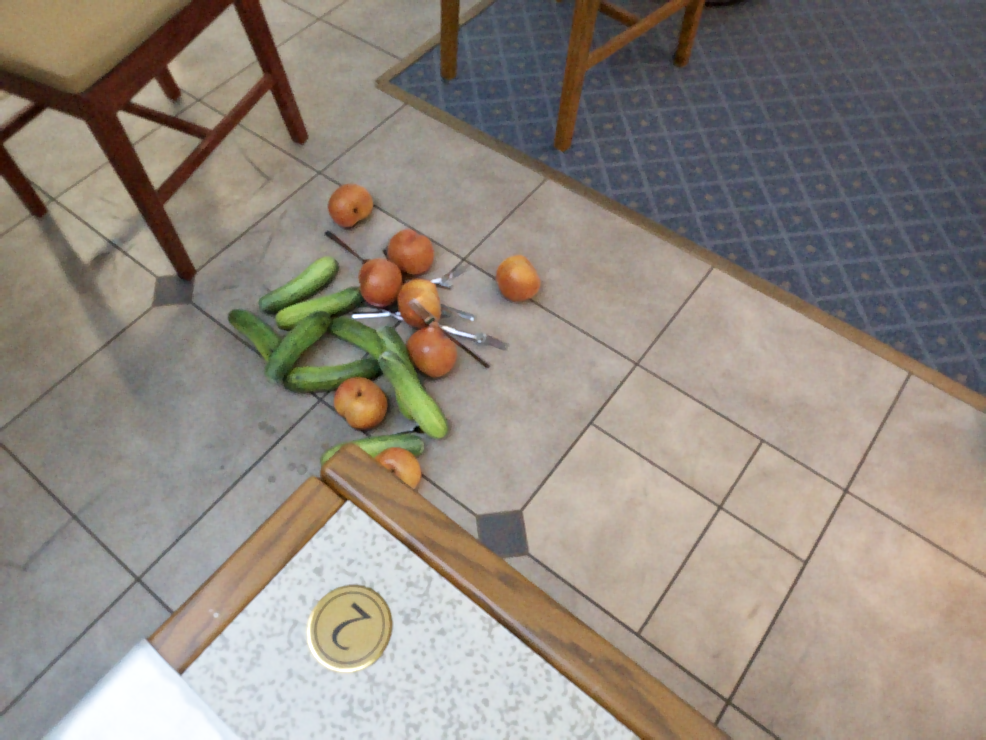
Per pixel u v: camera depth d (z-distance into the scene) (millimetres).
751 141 1620
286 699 340
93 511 1177
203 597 364
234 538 1153
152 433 1251
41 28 1057
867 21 1854
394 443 1195
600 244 1465
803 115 1665
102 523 1167
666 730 331
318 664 348
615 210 1509
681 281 1415
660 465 1213
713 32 1830
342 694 341
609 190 1544
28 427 1258
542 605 361
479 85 1726
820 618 1082
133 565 1131
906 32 1829
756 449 1227
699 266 1434
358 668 346
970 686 1030
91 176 1579
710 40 1813
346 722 334
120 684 339
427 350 1248
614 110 1677
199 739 330
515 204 1524
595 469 1210
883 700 1022
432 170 1578
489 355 1329
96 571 1126
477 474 1207
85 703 336
